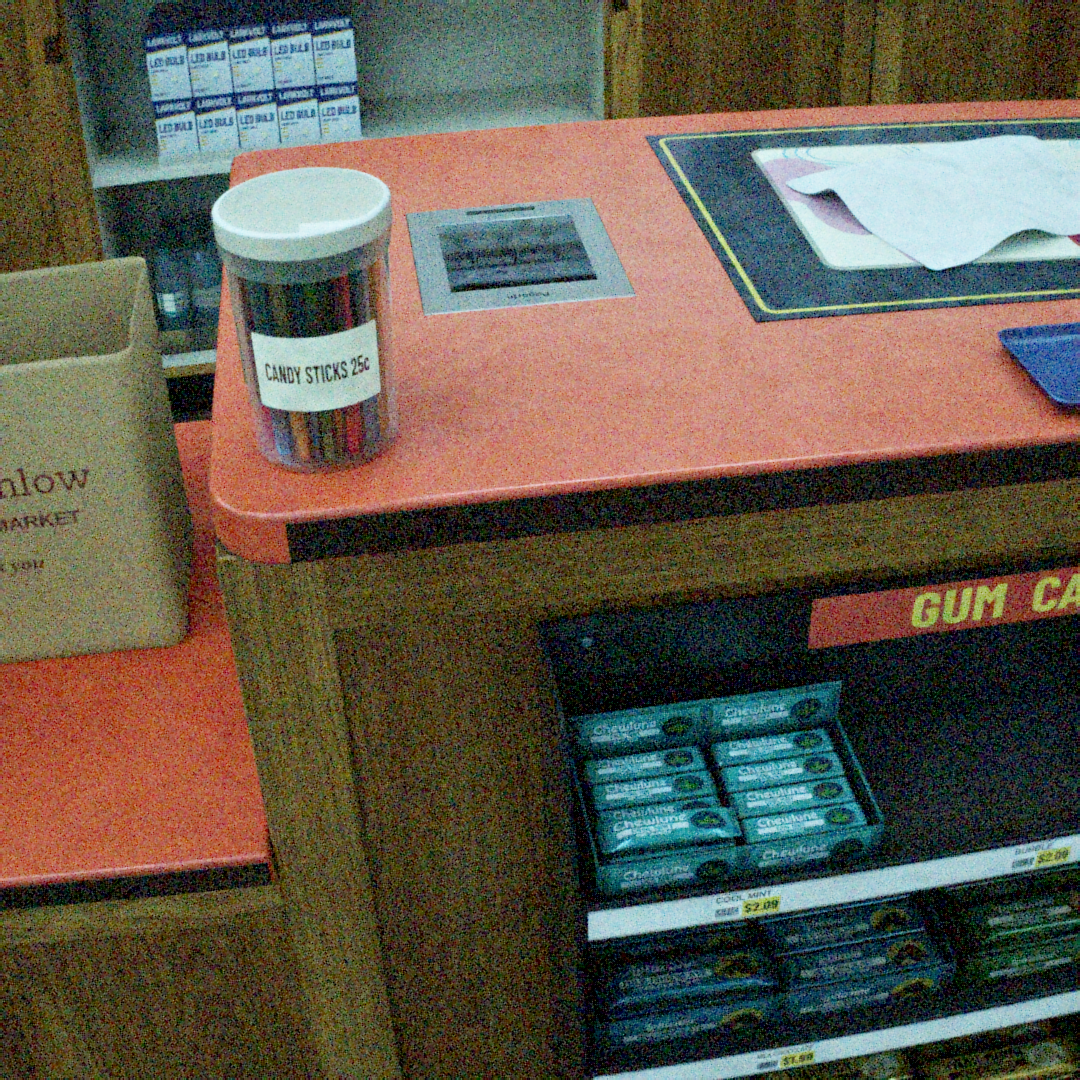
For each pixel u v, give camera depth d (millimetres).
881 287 1167
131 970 1193
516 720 1093
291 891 1155
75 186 2502
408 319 1143
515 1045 1322
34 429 1163
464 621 1034
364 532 949
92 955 1177
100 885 1096
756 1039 1098
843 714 1125
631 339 1107
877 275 1184
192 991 1218
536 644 1055
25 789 1162
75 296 1290
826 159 1384
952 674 1119
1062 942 1113
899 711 1133
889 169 1360
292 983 1229
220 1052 1272
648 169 1377
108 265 1280
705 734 1084
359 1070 1303
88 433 1173
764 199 1311
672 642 1058
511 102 2765
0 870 1091
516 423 1015
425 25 2743
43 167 2477
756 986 1088
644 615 1040
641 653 1059
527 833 1163
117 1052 1254
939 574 1064
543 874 1193
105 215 2663
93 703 1246
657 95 2575
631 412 1022
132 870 1095
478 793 1130
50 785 1166
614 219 1285
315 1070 1304
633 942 1139
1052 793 1068
